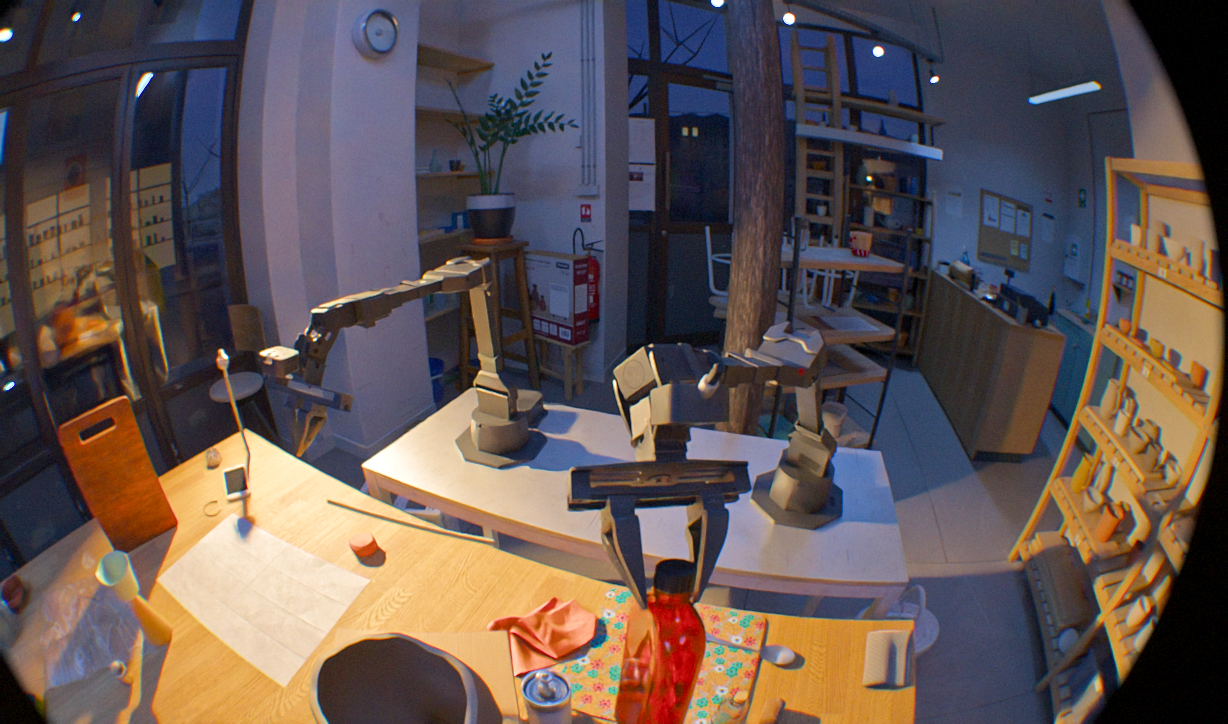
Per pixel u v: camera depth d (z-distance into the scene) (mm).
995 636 847
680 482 401
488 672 461
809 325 1877
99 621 333
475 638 514
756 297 1472
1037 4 975
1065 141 2075
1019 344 1730
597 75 2774
